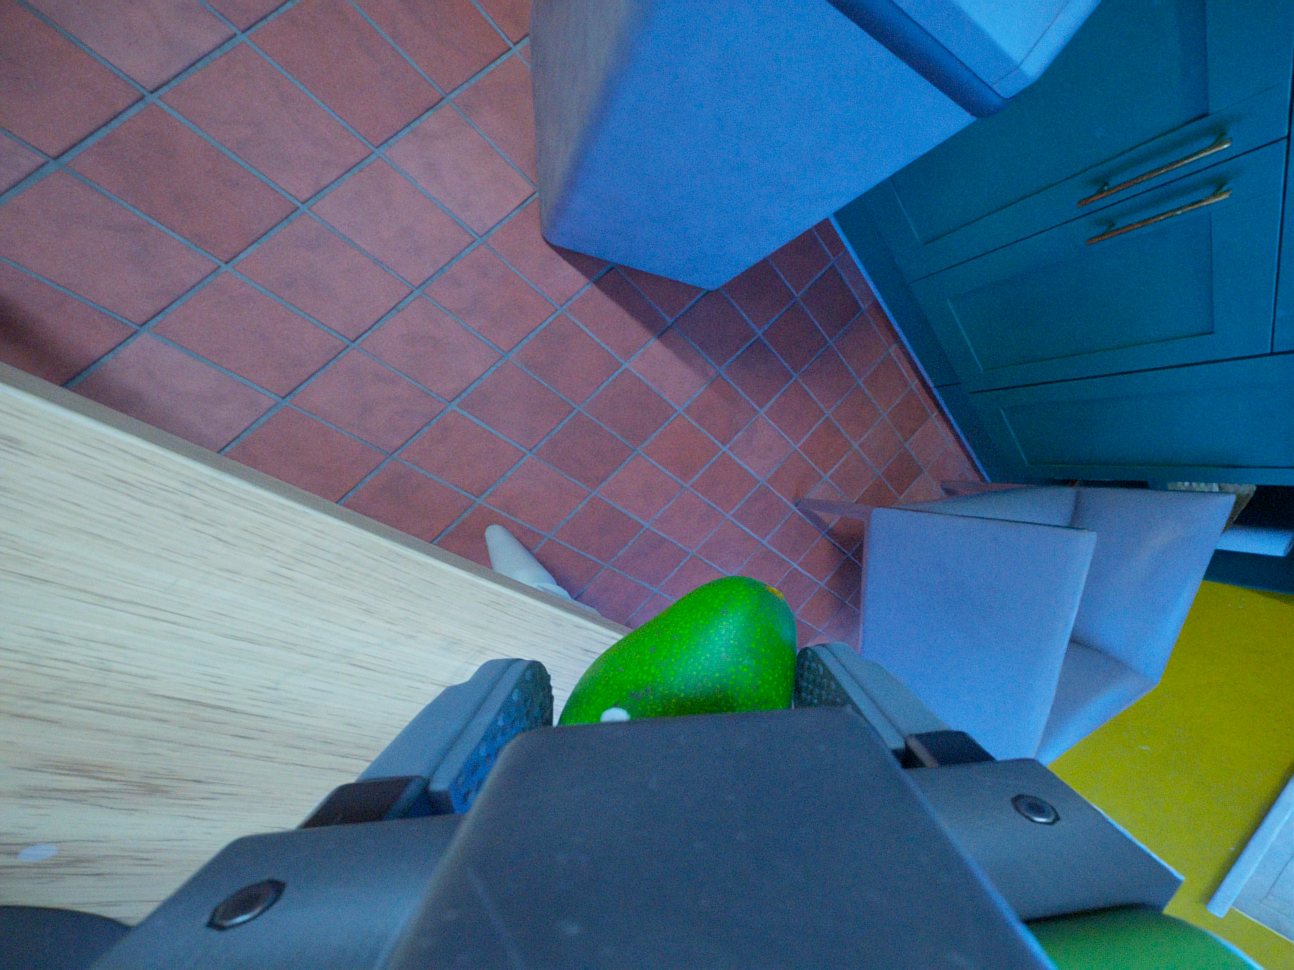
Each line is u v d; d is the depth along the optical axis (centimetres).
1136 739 136.3
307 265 64.8
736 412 107.3
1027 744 83.9
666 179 58.4
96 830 17.9
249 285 62.7
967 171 76.5
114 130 53.5
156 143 55.2
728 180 58.0
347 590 19.4
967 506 98.4
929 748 6.9
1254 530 138.7
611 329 87.7
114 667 16.6
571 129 54.8
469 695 8.2
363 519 20.9
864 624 112.5
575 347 85.6
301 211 63.0
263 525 17.4
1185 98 57.2
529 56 69.2
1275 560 143.2
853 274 111.0
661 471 102.8
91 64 51.3
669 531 108.8
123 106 53.2
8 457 13.9
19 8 48.2
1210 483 119.1
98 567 15.6
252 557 17.5
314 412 70.3
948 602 88.8
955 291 97.7
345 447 73.6
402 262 69.7
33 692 15.8
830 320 112.0
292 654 19.2
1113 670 112.3
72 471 14.6
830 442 125.1
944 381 132.7
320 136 61.5
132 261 57.2
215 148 57.5
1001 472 160.6
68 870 17.9
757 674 10.3
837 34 38.2
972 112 45.0
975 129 70.7
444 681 22.8
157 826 18.8
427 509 82.2
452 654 22.5
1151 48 54.9
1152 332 85.6
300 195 62.3
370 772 6.2
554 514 93.9
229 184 59.0
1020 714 82.7
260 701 19.2
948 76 41.0
